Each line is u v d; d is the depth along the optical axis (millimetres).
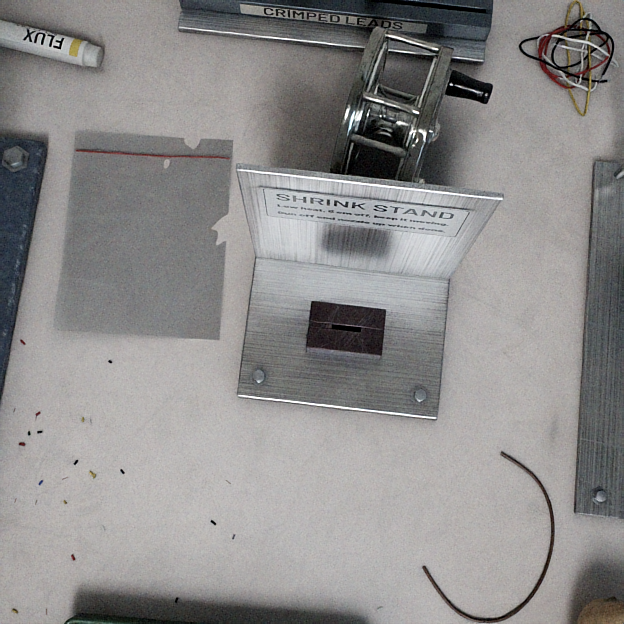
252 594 508
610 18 582
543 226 553
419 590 509
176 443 525
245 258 548
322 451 524
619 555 513
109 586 508
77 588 508
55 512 516
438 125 509
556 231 552
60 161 560
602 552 514
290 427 527
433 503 519
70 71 572
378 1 560
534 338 539
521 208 555
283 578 510
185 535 514
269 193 417
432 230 444
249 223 471
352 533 515
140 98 568
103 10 581
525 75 573
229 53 575
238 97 569
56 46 558
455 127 566
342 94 570
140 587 508
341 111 568
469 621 506
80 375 532
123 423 527
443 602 508
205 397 530
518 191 557
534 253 549
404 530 515
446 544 514
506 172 560
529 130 566
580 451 520
